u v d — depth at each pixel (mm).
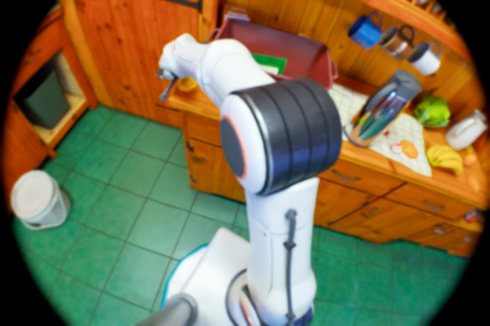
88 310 1050
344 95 967
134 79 1450
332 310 1280
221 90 242
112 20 1095
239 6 917
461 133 868
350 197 1051
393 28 646
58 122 1483
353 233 1438
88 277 1142
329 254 1471
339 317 1262
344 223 1332
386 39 690
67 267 1140
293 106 168
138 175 1533
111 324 1042
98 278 1152
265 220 221
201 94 814
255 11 920
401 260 1525
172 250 1319
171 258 1295
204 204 1508
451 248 1461
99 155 1555
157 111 1687
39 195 1101
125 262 1230
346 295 1340
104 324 1033
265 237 234
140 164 1580
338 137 181
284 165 166
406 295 1386
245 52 261
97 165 1512
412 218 1073
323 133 173
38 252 1133
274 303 272
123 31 1144
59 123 1493
